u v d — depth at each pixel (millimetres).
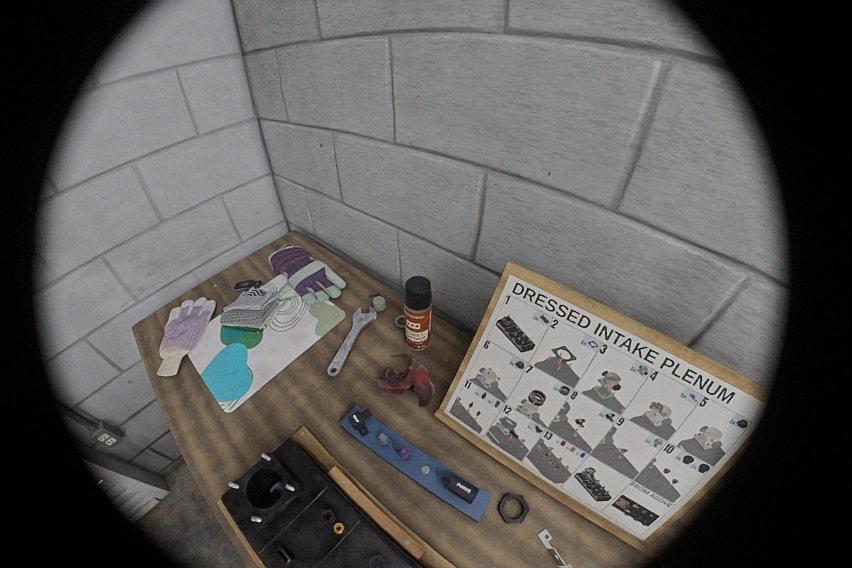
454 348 669
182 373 601
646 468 341
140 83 557
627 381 359
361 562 308
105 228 630
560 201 404
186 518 954
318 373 620
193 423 514
